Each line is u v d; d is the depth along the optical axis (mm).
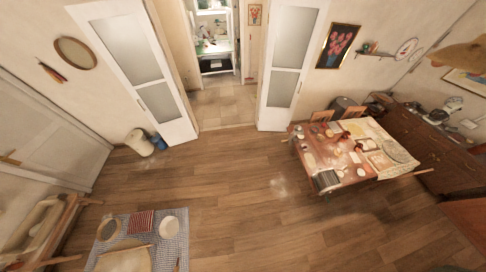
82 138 1738
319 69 1772
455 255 1191
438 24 1353
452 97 1489
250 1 2136
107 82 1376
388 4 1149
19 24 805
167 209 1657
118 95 1544
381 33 1404
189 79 3255
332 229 1489
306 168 1289
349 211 1615
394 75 2018
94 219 1500
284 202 1748
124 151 2260
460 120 1449
